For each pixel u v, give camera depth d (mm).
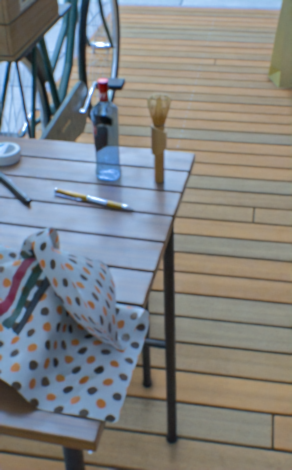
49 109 2022
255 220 2163
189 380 1578
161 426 1464
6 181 958
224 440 1430
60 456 1403
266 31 3871
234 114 2879
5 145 1038
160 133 914
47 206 915
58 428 593
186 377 1586
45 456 1407
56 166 1013
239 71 3324
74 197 927
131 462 1387
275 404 1512
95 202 915
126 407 1512
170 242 1101
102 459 1394
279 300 1820
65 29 2145
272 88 3126
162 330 1727
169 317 1203
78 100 2121
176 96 3062
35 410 611
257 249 2025
